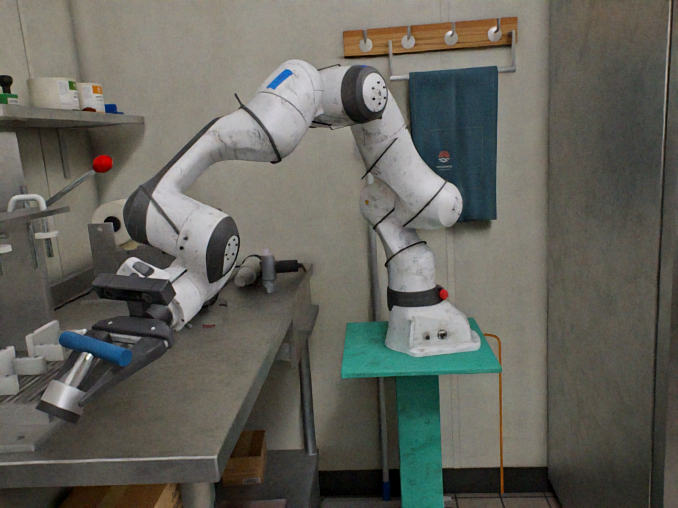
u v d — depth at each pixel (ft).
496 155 5.875
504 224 6.294
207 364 3.624
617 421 4.641
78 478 2.615
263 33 6.067
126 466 2.588
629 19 4.070
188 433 2.769
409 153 3.949
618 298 4.485
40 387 3.080
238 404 3.039
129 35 6.162
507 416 6.728
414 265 4.218
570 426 5.849
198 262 2.898
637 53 3.970
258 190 6.397
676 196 3.559
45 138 5.561
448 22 5.874
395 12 5.942
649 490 4.153
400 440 4.514
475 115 5.816
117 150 6.413
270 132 3.097
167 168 3.039
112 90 6.287
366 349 4.432
